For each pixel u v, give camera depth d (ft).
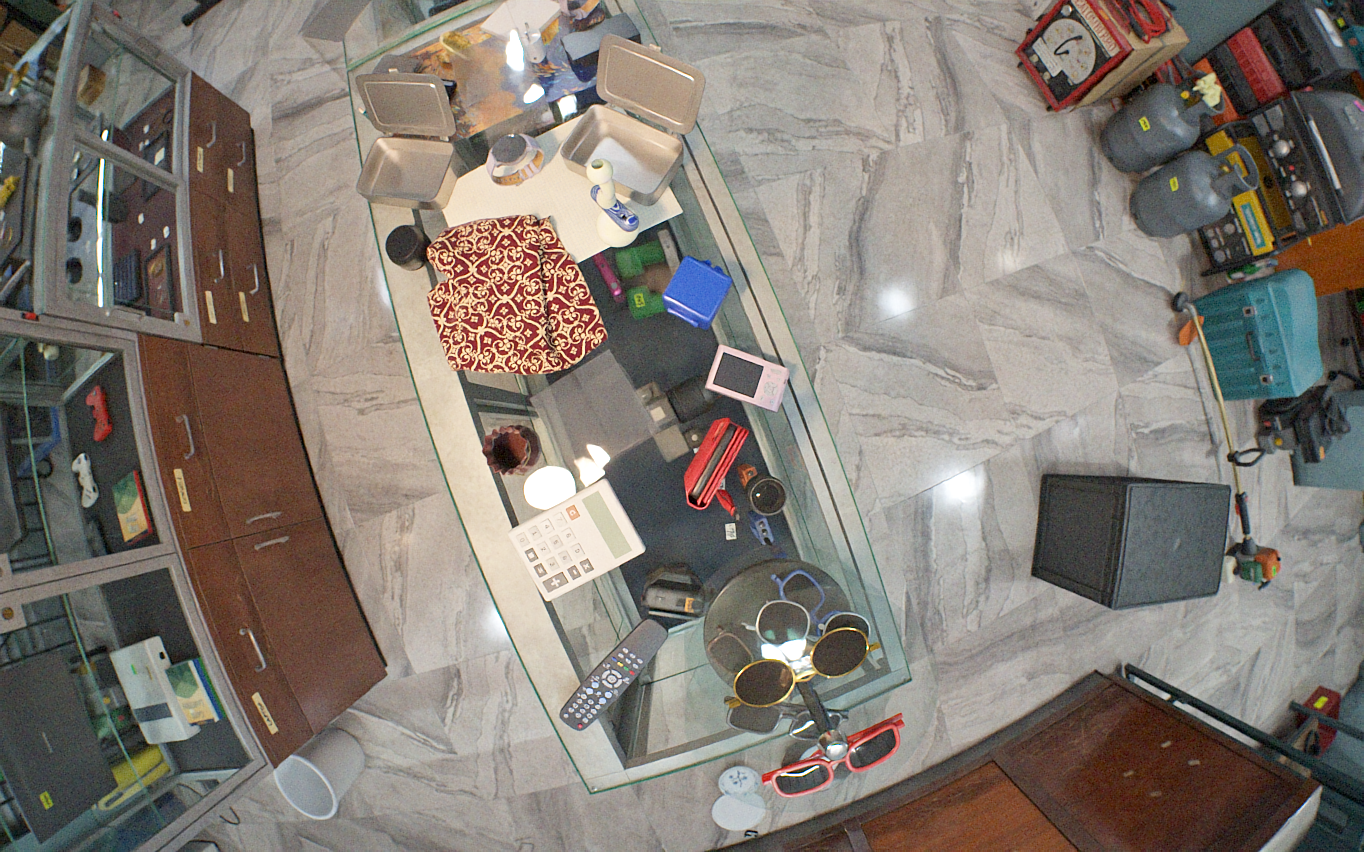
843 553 1.990
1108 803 3.142
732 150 5.184
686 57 5.221
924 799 4.459
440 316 1.961
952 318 5.135
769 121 5.196
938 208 5.172
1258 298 4.009
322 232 5.158
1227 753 2.727
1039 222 5.174
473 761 4.983
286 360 5.113
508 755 4.988
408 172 2.004
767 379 1.914
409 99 1.712
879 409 5.106
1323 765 1.979
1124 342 5.136
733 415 3.657
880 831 4.281
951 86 5.224
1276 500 5.076
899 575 5.056
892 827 4.266
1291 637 5.004
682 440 2.557
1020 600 5.046
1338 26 3.137
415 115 1.789
